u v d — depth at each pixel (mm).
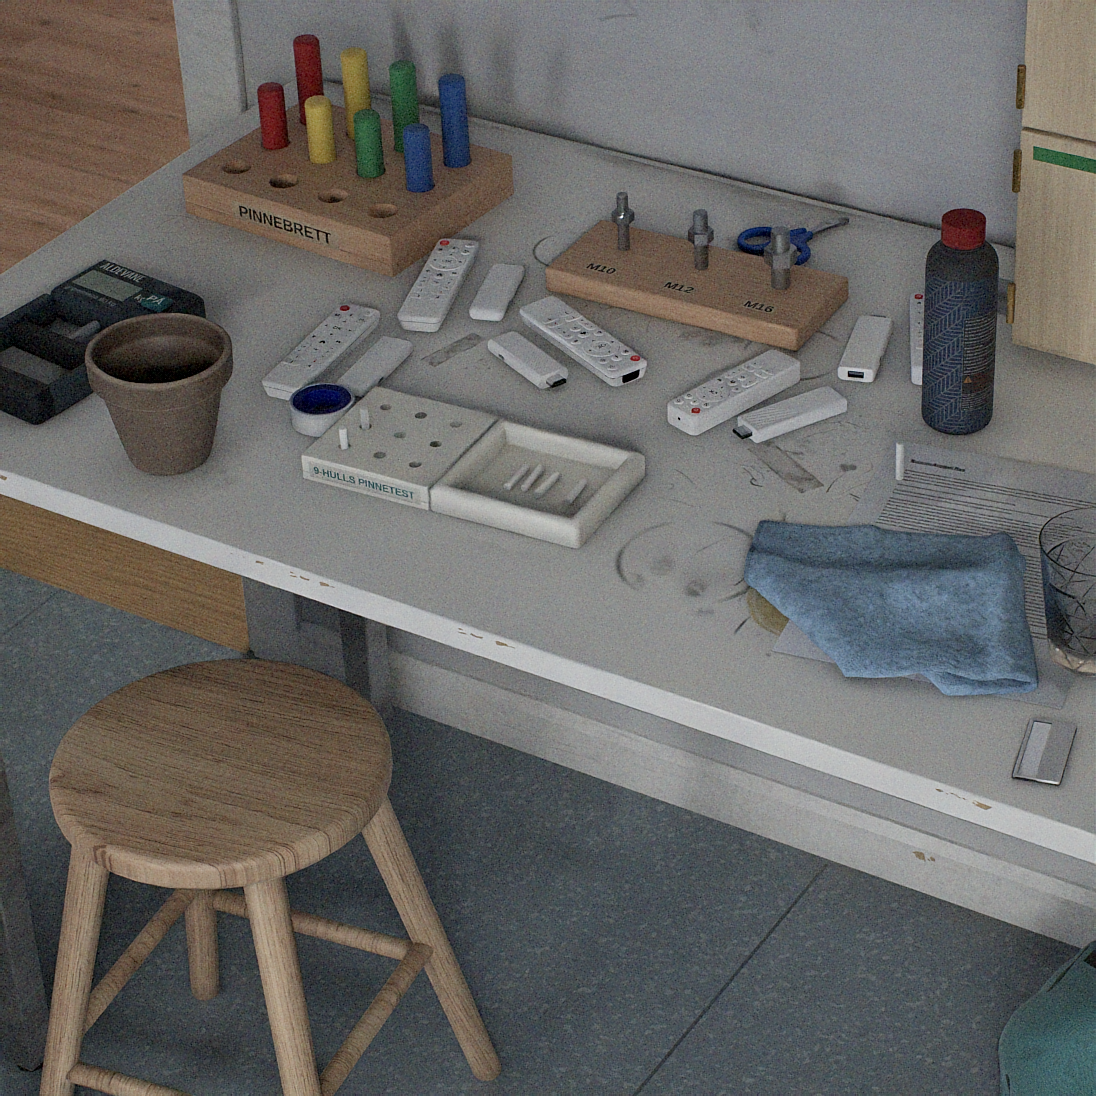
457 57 2941
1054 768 2084
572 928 3126
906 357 2546
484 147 2806
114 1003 3063
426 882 3195
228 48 3079
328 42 3020
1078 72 2379
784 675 2192
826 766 2133
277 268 2718
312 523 2380
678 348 2574
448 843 3246
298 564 2334
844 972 3054
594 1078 2947
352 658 3322
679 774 3255
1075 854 2050
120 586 3661
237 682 2740
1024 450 2421
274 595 3462
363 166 2763
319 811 2584
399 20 2957
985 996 3017
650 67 2823
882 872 3165
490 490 2395
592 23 2834
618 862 3208
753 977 3054
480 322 2624
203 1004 3056
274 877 2551
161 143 4631
